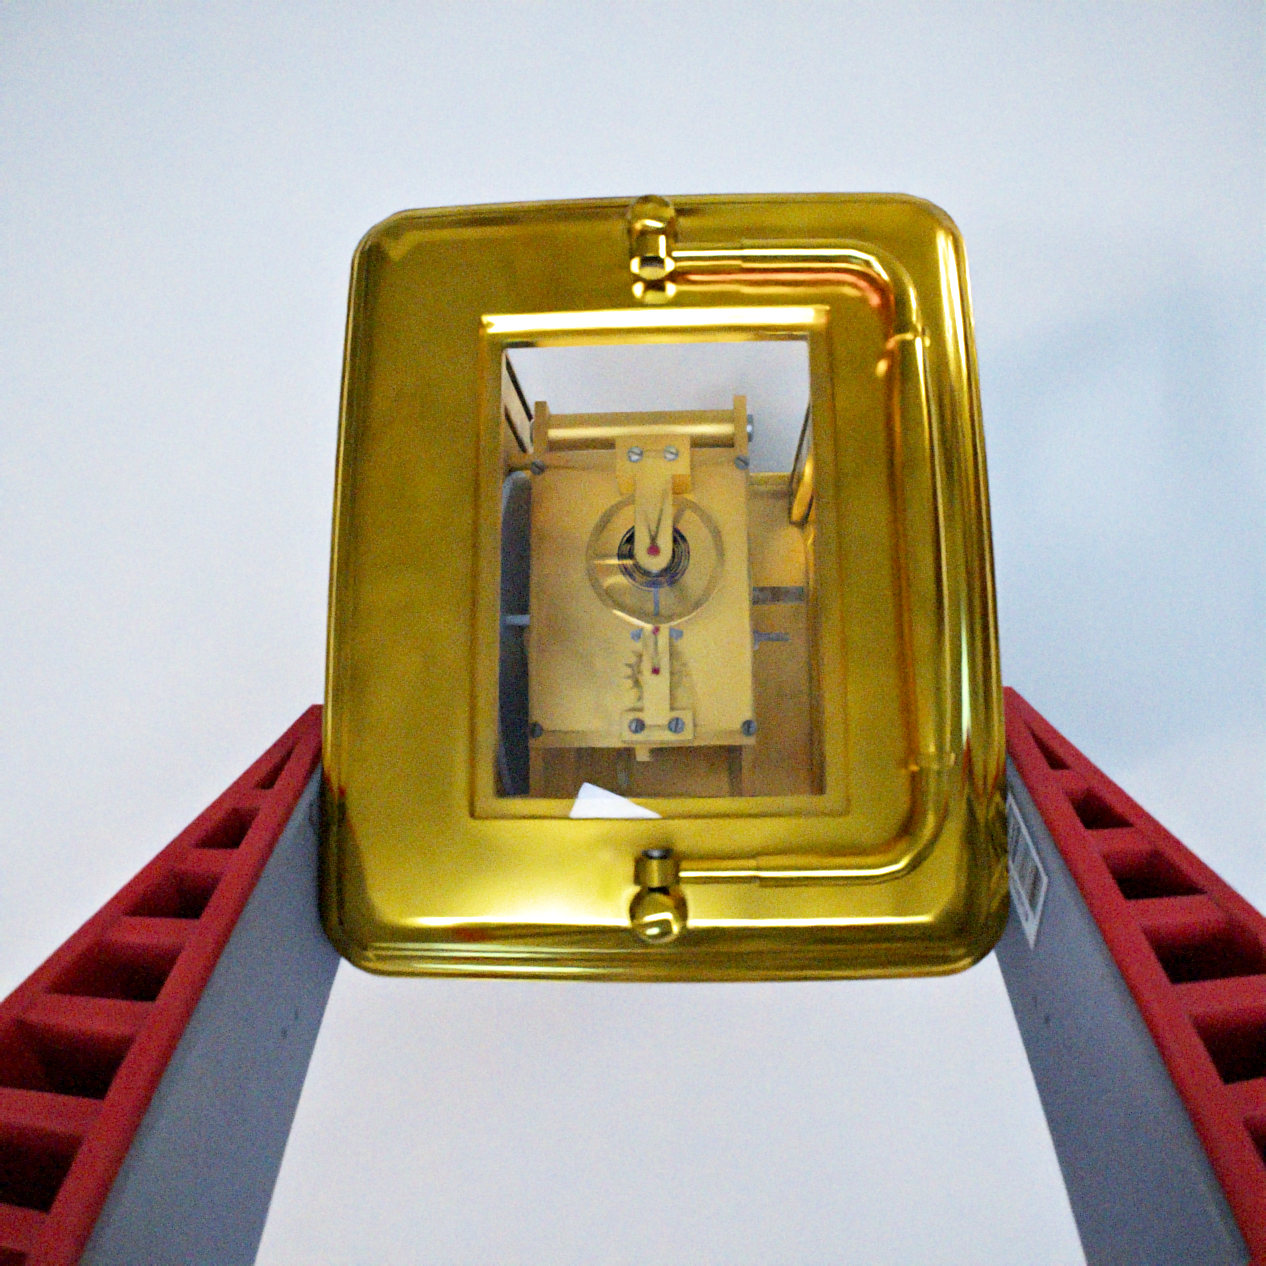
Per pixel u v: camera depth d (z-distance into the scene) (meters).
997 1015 0.203
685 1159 0.202
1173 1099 0.066
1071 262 0.228
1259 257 0.226
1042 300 0.227
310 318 0.236
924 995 0.205
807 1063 0.204
